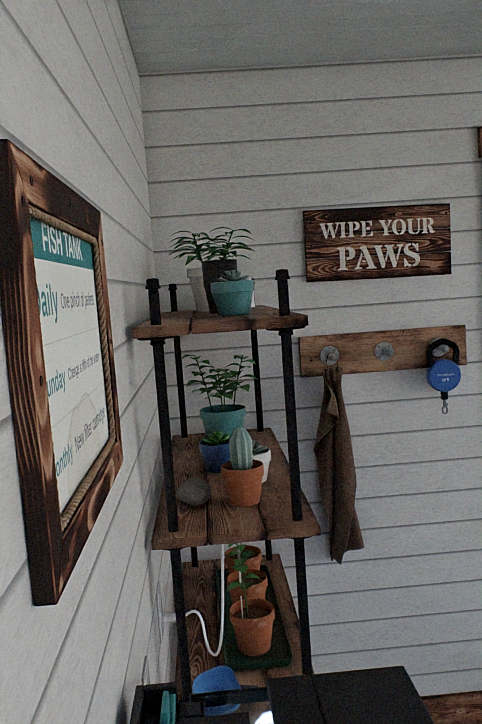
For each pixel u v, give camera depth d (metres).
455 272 2.259
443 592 2.378
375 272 2.227
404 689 0.900
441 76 2.188
